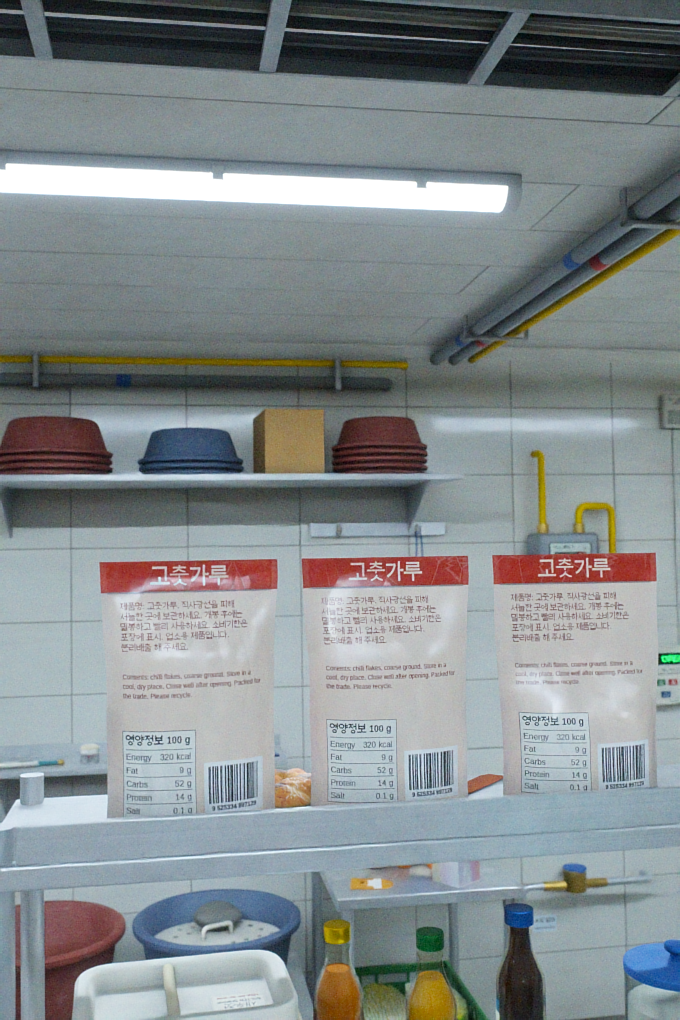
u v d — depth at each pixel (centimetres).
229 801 99.5
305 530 368.3
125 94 167.3
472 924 372.2
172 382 355.9
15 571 351.3
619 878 373.6
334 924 107.0
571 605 109.1
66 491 355.3
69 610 353.7
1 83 162.3
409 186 201.3
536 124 181.3
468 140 187.9
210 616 101.8
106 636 100.5
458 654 107.0
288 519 367.5
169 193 195.9
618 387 390.4
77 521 355.4
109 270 269.8
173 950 298.2
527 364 384.8
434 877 306.8
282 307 313.8
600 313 328.8
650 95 140.9
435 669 104.9
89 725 353.1
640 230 225.9
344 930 106.0
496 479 380.9
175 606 101.4
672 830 97.4
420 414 377.1
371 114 176.1
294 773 110.6
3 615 350.0
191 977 108.3
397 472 338.0
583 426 387.4
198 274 275.1
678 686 384.1
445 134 185.1
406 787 103.1
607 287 295.7
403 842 93.3
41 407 355.1
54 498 354.5
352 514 371.4
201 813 90.9
